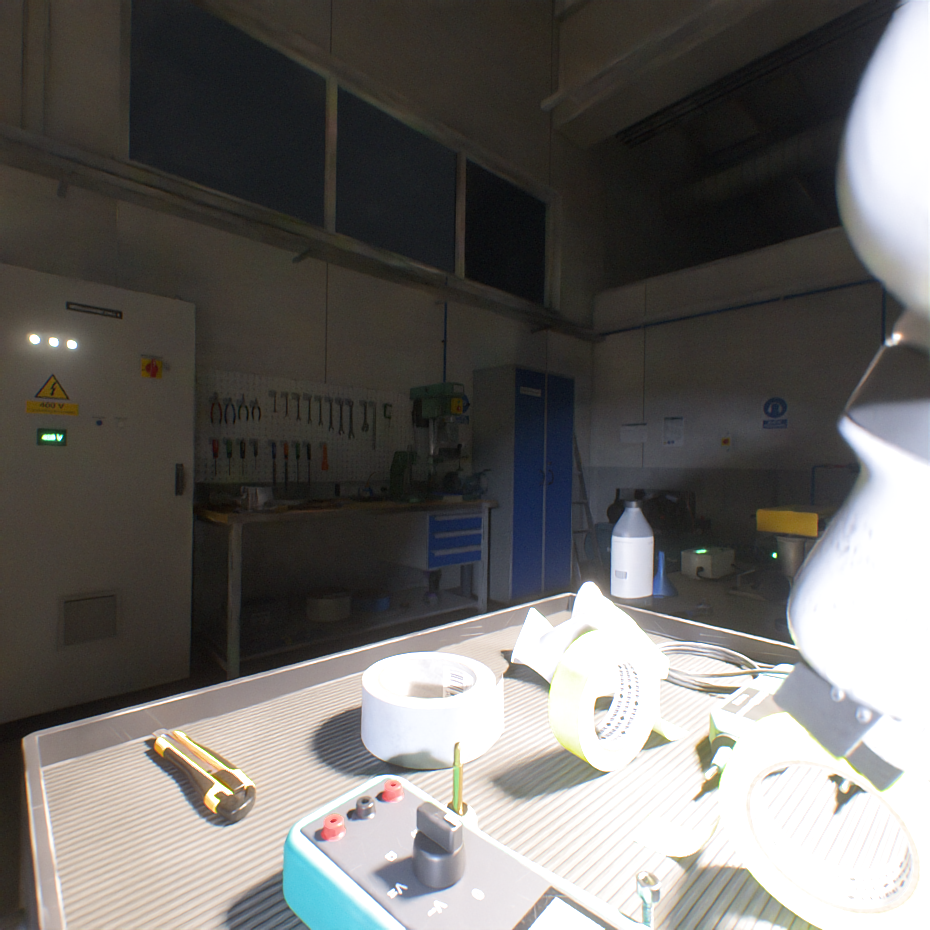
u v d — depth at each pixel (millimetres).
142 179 2677
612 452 5363
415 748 370
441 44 4080
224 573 3016
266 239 2982
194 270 2887
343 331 3524
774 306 4261
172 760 366
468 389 4326
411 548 3274
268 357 3177
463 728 377
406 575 3912
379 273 3487
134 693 2341
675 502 4542
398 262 3777
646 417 5088
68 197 2503
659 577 1319
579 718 351
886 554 110
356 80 3669
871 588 113
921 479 104
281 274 3225
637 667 390
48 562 2086
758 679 474
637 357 5166
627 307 5254
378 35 3684
